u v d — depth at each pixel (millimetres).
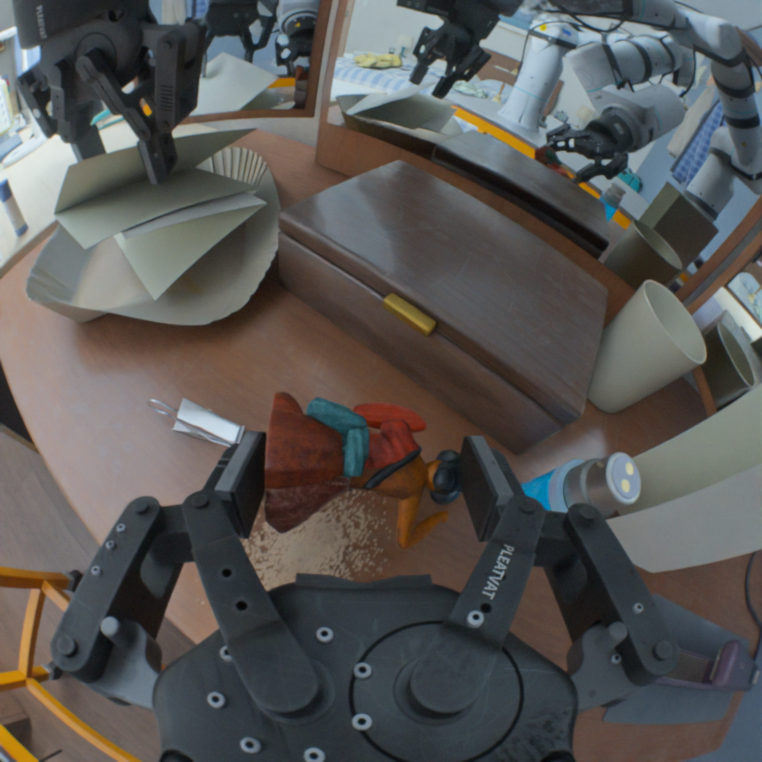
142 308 182
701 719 85
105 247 221
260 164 255
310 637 51
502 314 172
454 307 166
